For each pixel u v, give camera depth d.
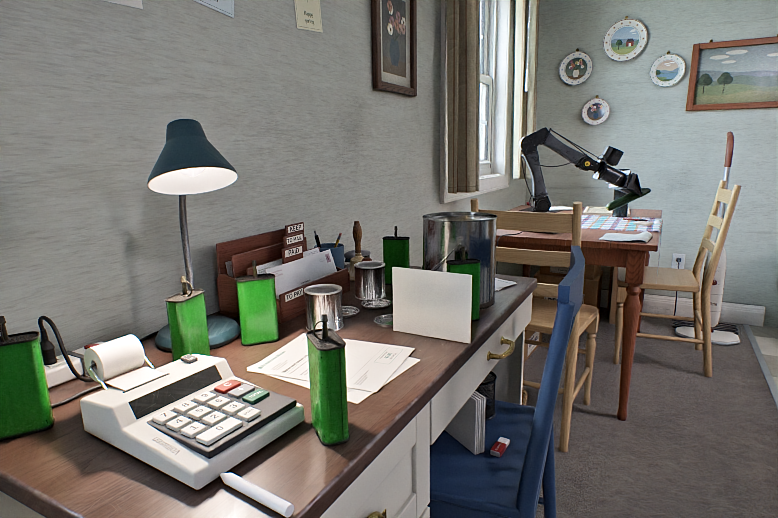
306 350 0.895
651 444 1.894
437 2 2.057
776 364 2.561
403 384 0.763
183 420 0.597
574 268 0.929
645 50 3.115
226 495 0.522
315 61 1.399
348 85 1.550
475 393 1.085
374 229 1.769
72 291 0.871
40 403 0.646
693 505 1.569
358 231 1.371
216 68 1.101
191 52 1.041
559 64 3.363
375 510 0.661
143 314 0.996
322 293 0.976
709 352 2.409
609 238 1.952
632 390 2.317
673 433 1.964
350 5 1.522
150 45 0.959
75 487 0.539
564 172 3.484
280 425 0.621
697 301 2.703
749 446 1.870
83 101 0.859
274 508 0.492
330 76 1.466
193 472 0.523
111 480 0.550
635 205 3.313
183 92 1.032
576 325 1.781
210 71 1.087
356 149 1.622
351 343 0.924
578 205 1.638
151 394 0.631
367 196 1.707
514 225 1.761
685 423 2.033
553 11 3.317
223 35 1.110
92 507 0.508
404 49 1.831
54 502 0.518
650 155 3.215
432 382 0.770
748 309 3.118
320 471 0.558
